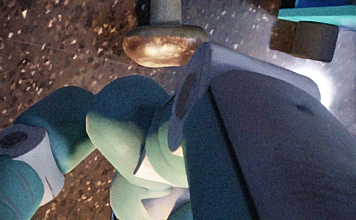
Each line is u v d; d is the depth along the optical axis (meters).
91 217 0.228
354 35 0.233
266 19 0.223
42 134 0.108
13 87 0.208
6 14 0.201
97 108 0.093
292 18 0.209
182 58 0.192
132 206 0.102
